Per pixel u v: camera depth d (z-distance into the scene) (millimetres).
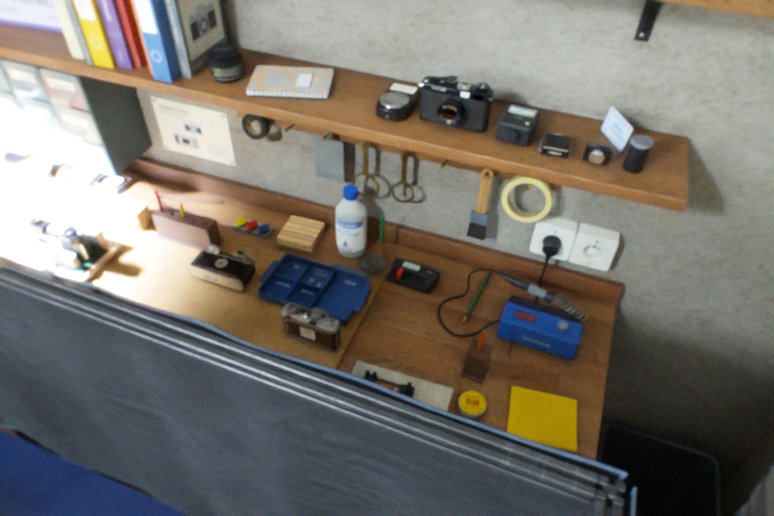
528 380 1163
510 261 1342
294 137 1357
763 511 722
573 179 943
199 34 1129
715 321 1275
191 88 1114
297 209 1481
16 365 824
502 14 1009
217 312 1265
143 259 1375
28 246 1397
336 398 495
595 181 933
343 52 1167
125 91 1404
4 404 990
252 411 629
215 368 603
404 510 654
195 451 779
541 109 1088
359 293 1308
